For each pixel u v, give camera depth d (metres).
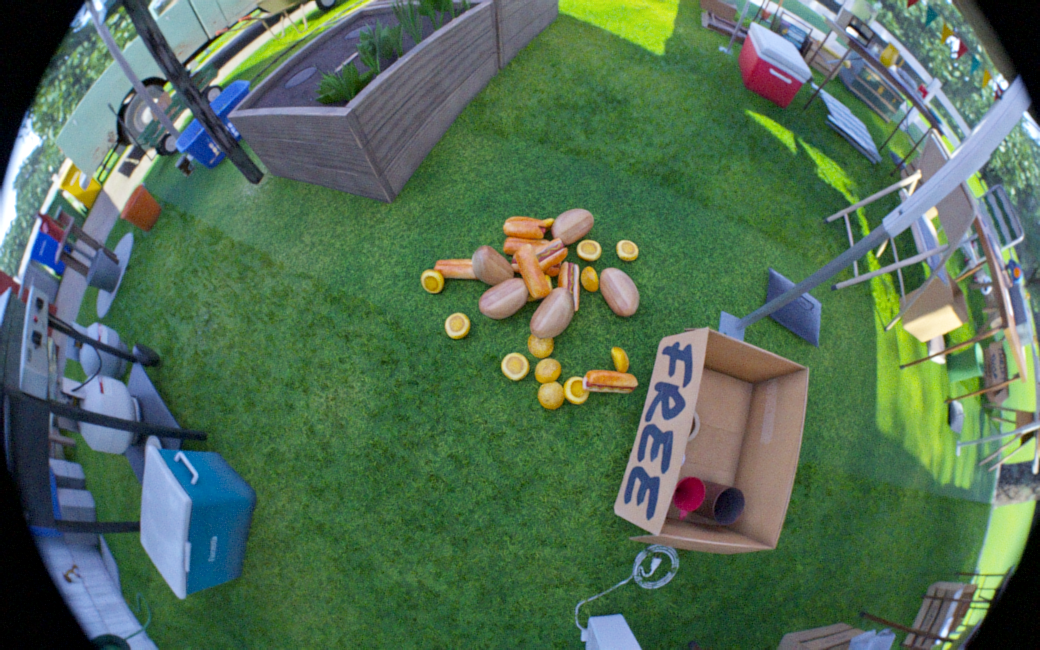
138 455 0.568
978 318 0.998
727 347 0.706
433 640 0.609
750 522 0.613
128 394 0.566
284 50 1.781
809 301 0.850
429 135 1.103
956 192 0.337
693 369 0.652
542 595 0.663
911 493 0.651
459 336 0.876
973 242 1.146
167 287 0.957
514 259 0.949
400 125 0.917
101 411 0.387
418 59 0.818
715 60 1.569
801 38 1.757
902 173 1.402
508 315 0.889
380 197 1.046
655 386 0.751
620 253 0.969
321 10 2.051
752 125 1.317
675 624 0.615
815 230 1.094
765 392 0.784
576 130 1.204
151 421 0.629
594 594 0.663
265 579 0.604
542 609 0.654
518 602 0.668
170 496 0.409
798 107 1.482
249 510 0.674
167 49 0.339
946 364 0.867
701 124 1.274
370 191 1.027
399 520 0.728
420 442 0.804
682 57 1.521
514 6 1.136
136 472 0.540
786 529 0.698
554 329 0.834
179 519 0.392
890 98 1.530
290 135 0.816
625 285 0.877
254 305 0.923
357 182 0.995
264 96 0.846
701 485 0.665
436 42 0.844
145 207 0.988
